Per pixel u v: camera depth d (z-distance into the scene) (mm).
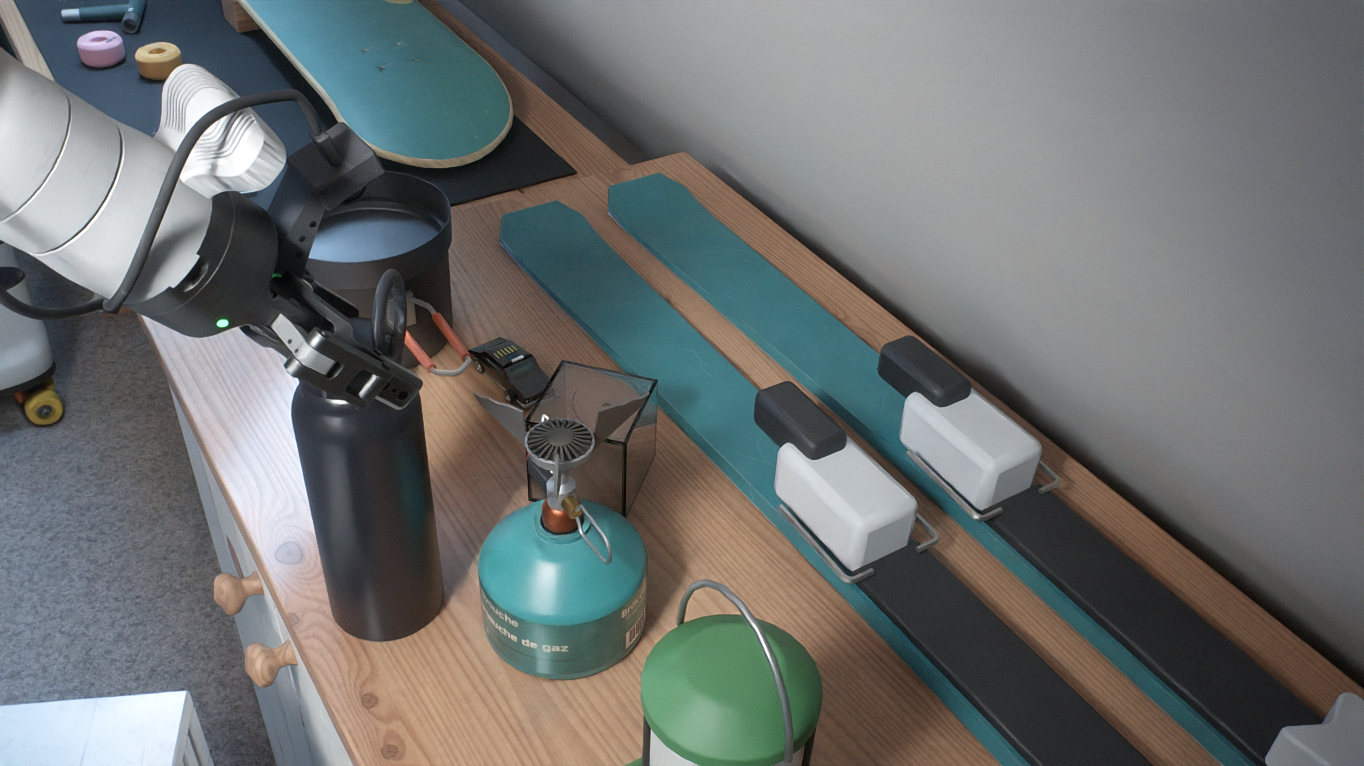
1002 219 692
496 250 1193
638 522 912
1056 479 923
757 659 599
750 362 1069
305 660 816
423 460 755
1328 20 310
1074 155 525
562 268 1161
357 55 1465
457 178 1371
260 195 1327
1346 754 707
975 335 1047
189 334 604
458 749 753
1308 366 509
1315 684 817
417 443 740
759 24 765
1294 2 315
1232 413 647
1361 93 324
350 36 1507
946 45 538
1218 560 1006
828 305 1141
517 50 2404
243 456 951
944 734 775
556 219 1220
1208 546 991
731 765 574
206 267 570
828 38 672
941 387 928
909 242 948
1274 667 827
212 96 566
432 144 1371
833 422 892
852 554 849
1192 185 455
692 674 590
